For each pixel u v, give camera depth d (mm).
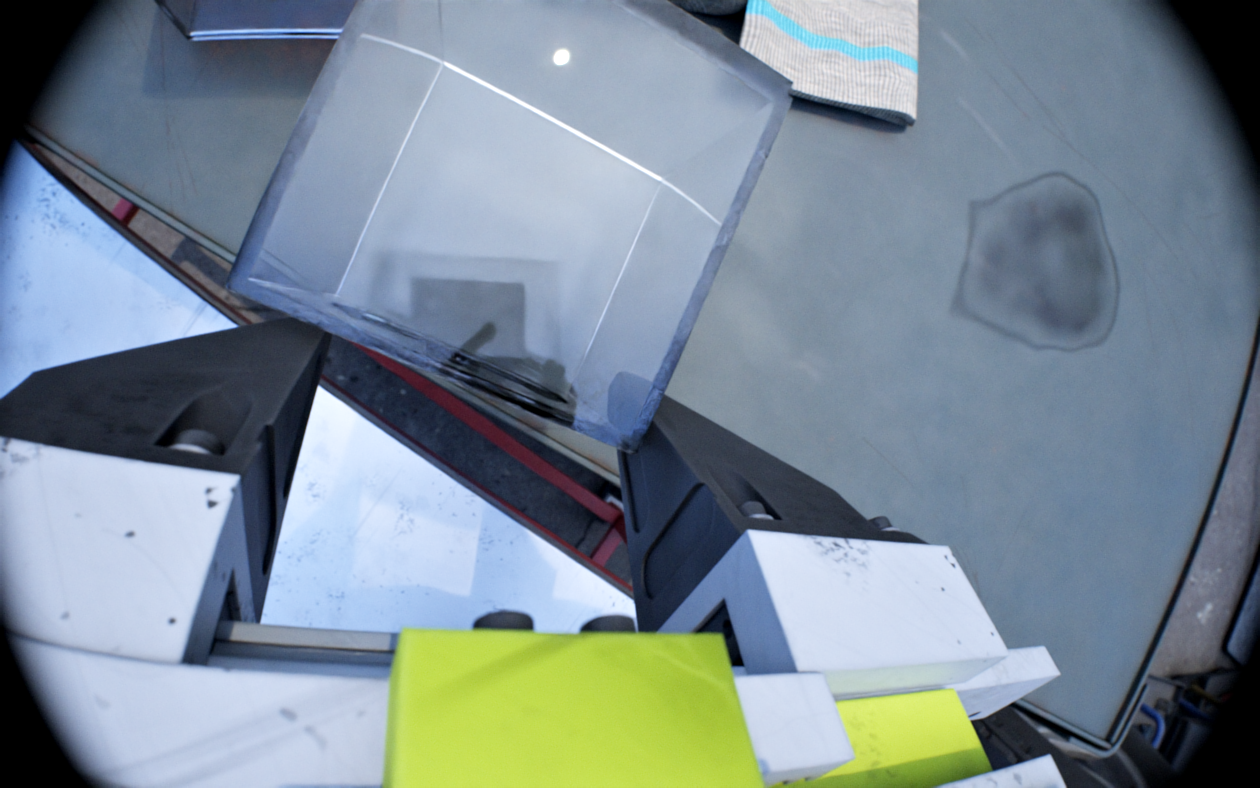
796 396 241
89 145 186
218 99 196
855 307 246
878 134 248
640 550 110
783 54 226
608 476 221
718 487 94
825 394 244
